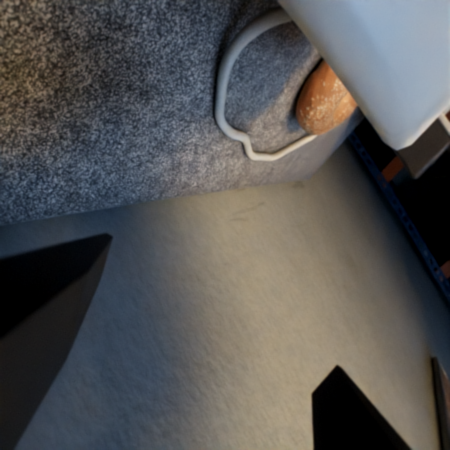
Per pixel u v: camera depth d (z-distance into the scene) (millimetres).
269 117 244
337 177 840
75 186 148
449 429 427
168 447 148
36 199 135
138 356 164
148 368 165
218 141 218
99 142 139
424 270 1325
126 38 108
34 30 83
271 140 284
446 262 1217
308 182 589
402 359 470
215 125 199
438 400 490
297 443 211
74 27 91
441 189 1652
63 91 106
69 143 126
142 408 150
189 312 208
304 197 521
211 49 143
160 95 144
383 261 733
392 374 407
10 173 114
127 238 203
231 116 204
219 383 194
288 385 239
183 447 153
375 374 366
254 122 233
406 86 52
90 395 135
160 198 221
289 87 228
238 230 310
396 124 60
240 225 318
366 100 58
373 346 407
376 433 52
